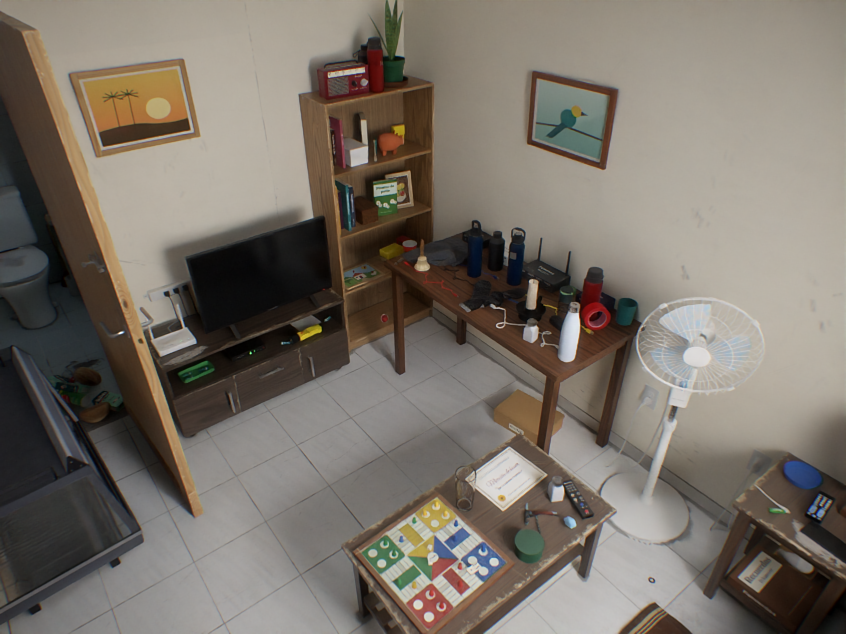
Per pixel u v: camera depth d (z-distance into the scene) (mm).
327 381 3498
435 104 3245
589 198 2632
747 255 2158
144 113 2647
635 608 2352
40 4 2278
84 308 4186
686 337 2128
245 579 2478
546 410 2517
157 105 2663
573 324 2310
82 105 2482
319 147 3056
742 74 1961
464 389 3420
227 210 3096
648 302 2576
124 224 2819
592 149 2519
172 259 3038
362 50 3015
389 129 3465
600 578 2456
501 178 3035
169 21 2555
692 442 2658
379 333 3832
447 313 3893
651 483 2627
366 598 2253
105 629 2323
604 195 2562
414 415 3252
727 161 2096
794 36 1811
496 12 2685
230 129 2916
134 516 2746
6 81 2088
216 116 2848
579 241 2766
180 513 2754
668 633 2264
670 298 2480
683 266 2379
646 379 2739
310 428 3185
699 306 2066
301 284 3188
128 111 2605
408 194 3578
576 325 2314
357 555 2069
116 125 2603
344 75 2919
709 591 2366
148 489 2871
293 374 3321
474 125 3057
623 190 2477
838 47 1736
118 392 3452
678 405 2344
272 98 2972
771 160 1982
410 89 3112
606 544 2584
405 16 3189
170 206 2910
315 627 2309
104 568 2535
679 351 2097
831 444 2163
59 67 2399
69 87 2448
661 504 2704
